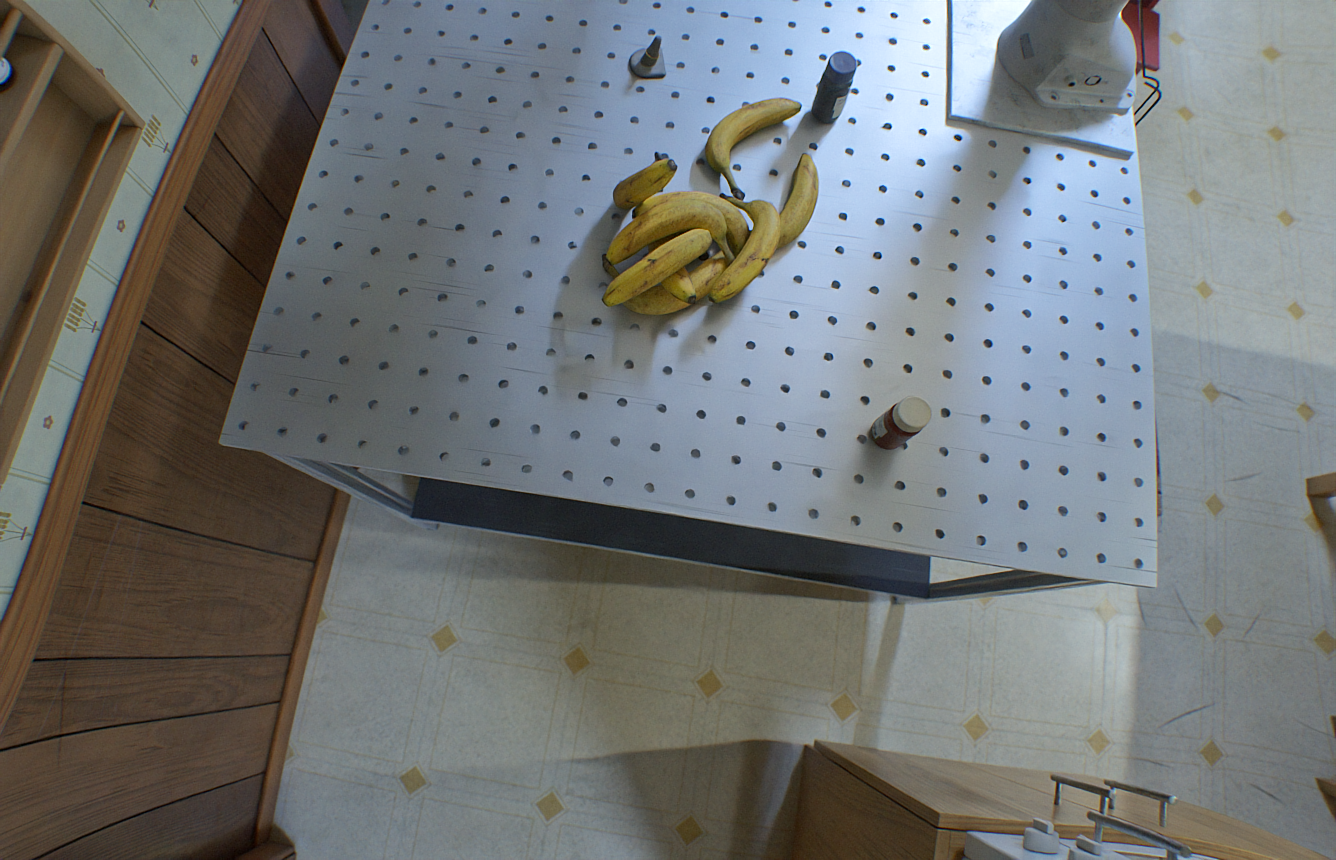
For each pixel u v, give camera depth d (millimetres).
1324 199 2130
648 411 955
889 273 1016
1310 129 2197
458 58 1092
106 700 1025
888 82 1100
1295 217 2110
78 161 821
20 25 694
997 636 1767
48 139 776
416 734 1675
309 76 1325
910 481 940
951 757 1692
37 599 859
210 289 1157
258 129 1202
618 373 968
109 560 1005
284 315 977
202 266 1126
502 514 1584
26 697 879
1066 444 958
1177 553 1829
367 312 981
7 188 740
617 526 1584
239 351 1270
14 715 868
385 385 955
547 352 981
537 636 1738
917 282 1014
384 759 1659
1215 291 2031
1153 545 926
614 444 955
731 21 1122
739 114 1036
